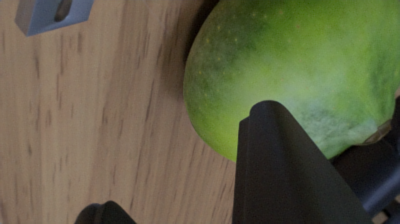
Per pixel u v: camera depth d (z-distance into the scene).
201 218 0.303
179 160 0.258
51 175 0.217
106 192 0.243
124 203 0.255
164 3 0.196
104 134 0.220
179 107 0.235
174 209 0.282
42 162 0.210
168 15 0.200
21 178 0.209
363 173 0.330
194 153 0.261
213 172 0.281
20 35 0.171
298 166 0.054
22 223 0.225
